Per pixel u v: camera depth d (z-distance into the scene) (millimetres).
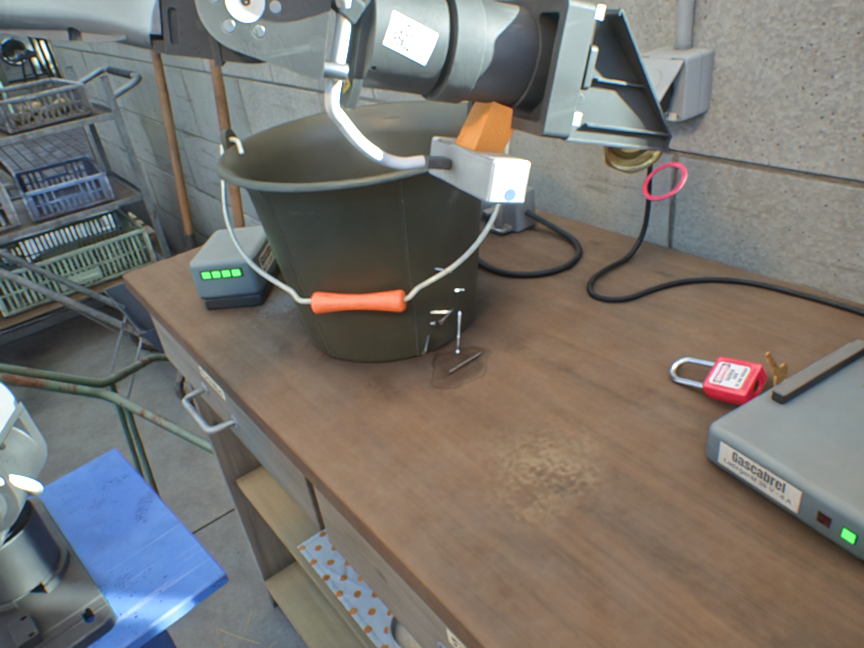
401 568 523
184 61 2266
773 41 745
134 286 1039
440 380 718
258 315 901
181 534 539
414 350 753
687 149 885
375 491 585
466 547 520
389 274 684
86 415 2301
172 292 1000
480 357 747
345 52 338
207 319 909
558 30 354
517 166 376
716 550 489
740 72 788
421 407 681
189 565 510
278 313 899
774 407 550
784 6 722
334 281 693
